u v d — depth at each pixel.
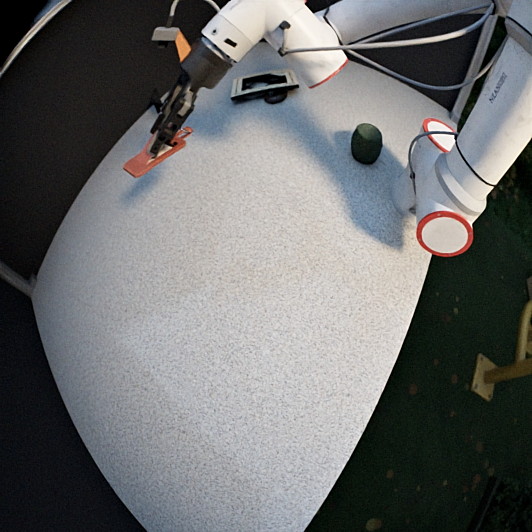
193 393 0.449
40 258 0.549
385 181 0.592
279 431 0.430
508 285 1.425
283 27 0.194
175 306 0.501
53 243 0.587
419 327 1.353
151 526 0.352
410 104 0.729
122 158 0.676
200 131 0.673
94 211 0.606
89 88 0.426
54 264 0.556
